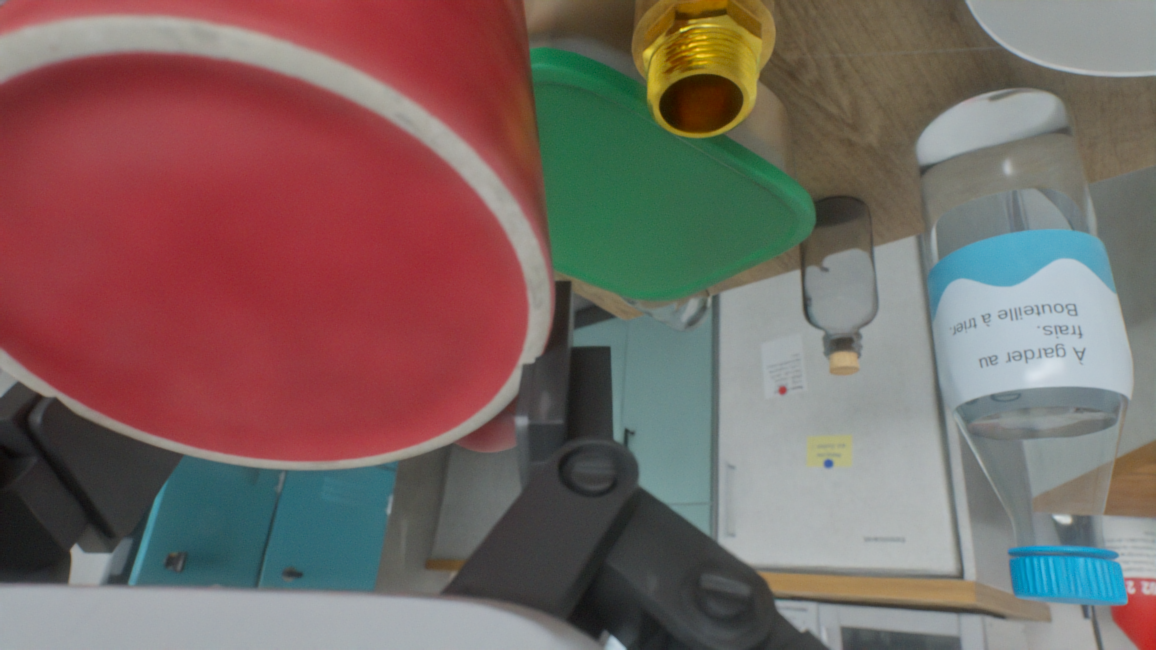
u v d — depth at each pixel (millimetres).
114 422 104
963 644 1241
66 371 96
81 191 74
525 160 87
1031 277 251
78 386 98
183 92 66
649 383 1851
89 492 104
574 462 86
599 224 314
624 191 288
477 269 87
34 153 70
